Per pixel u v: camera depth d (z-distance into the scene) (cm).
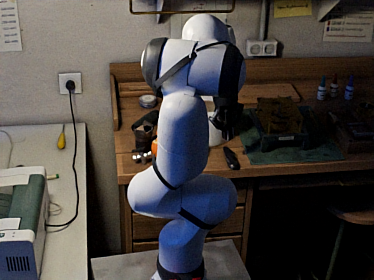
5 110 237.2
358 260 285.5
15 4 216.6
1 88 232.4
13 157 220.4
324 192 230.4
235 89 125.6
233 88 125.0
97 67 233.9
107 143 251.2
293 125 201.9
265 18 230.9
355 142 196.8
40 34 223.9
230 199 141.5
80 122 244.6
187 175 133.1
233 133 187.9
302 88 239.0
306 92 236.1
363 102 220.4
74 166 216.6
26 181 180.6
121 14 224.7
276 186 198.4
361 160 195.1
